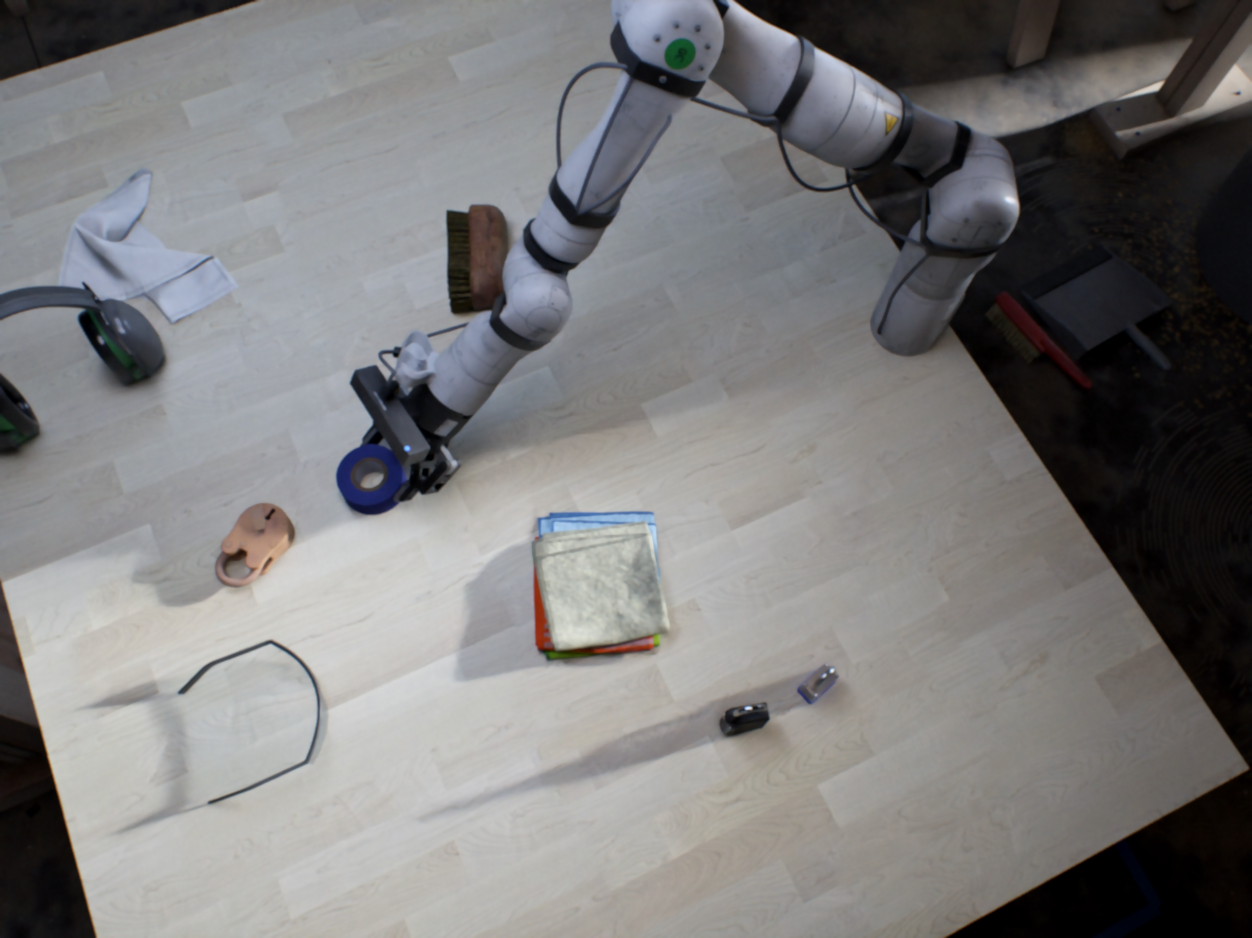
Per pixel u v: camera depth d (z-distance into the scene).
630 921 1.160
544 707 1.246
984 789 1.223
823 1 2.749
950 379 1.426
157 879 1.164
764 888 1.176
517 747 1.227
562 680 1.258
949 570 1.323
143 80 1.582
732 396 1.408
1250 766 2.035
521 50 1.624
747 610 1.297
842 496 1.357
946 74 2.667
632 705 1.249
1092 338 2.381
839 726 1.246
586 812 1.202
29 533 1.310
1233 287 2.376
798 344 1.441
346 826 1.190
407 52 1.616
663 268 1.481
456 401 1.219
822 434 1.390
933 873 1.187
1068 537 1.344
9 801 1.860
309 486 1.343
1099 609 1.309
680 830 1.197
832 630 1.290
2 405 1.269
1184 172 2.569
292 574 1.299
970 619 1.300
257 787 1.203
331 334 1.427
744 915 1.165
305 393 1.393
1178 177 2.563
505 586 1.300
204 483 1.341
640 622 1.259
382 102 1.579
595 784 1.214
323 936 1.146
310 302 1.445
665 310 1.455
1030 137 2.598
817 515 1.347
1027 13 2.548
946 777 1.227
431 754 1.222
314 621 1.277
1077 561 1.332
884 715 1.253
